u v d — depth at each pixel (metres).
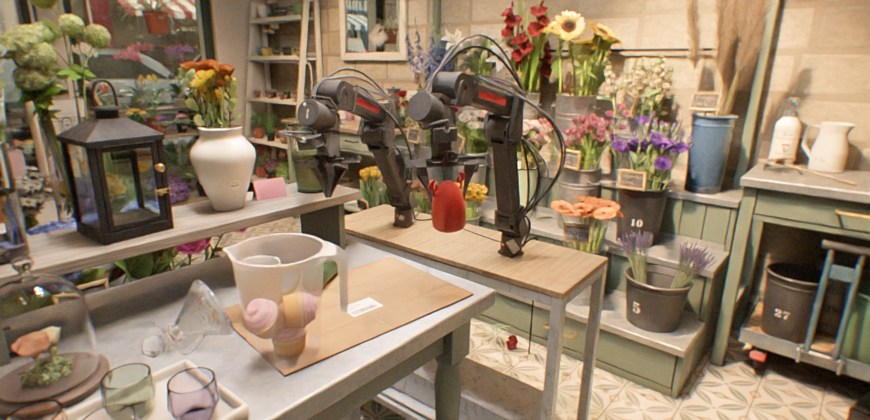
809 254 2.259
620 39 2.610
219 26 4.342
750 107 2.240
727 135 2.169
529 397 1.556
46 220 3.214
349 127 3.525
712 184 2.232
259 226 3.968
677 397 1.950
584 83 2.625
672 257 2.141
